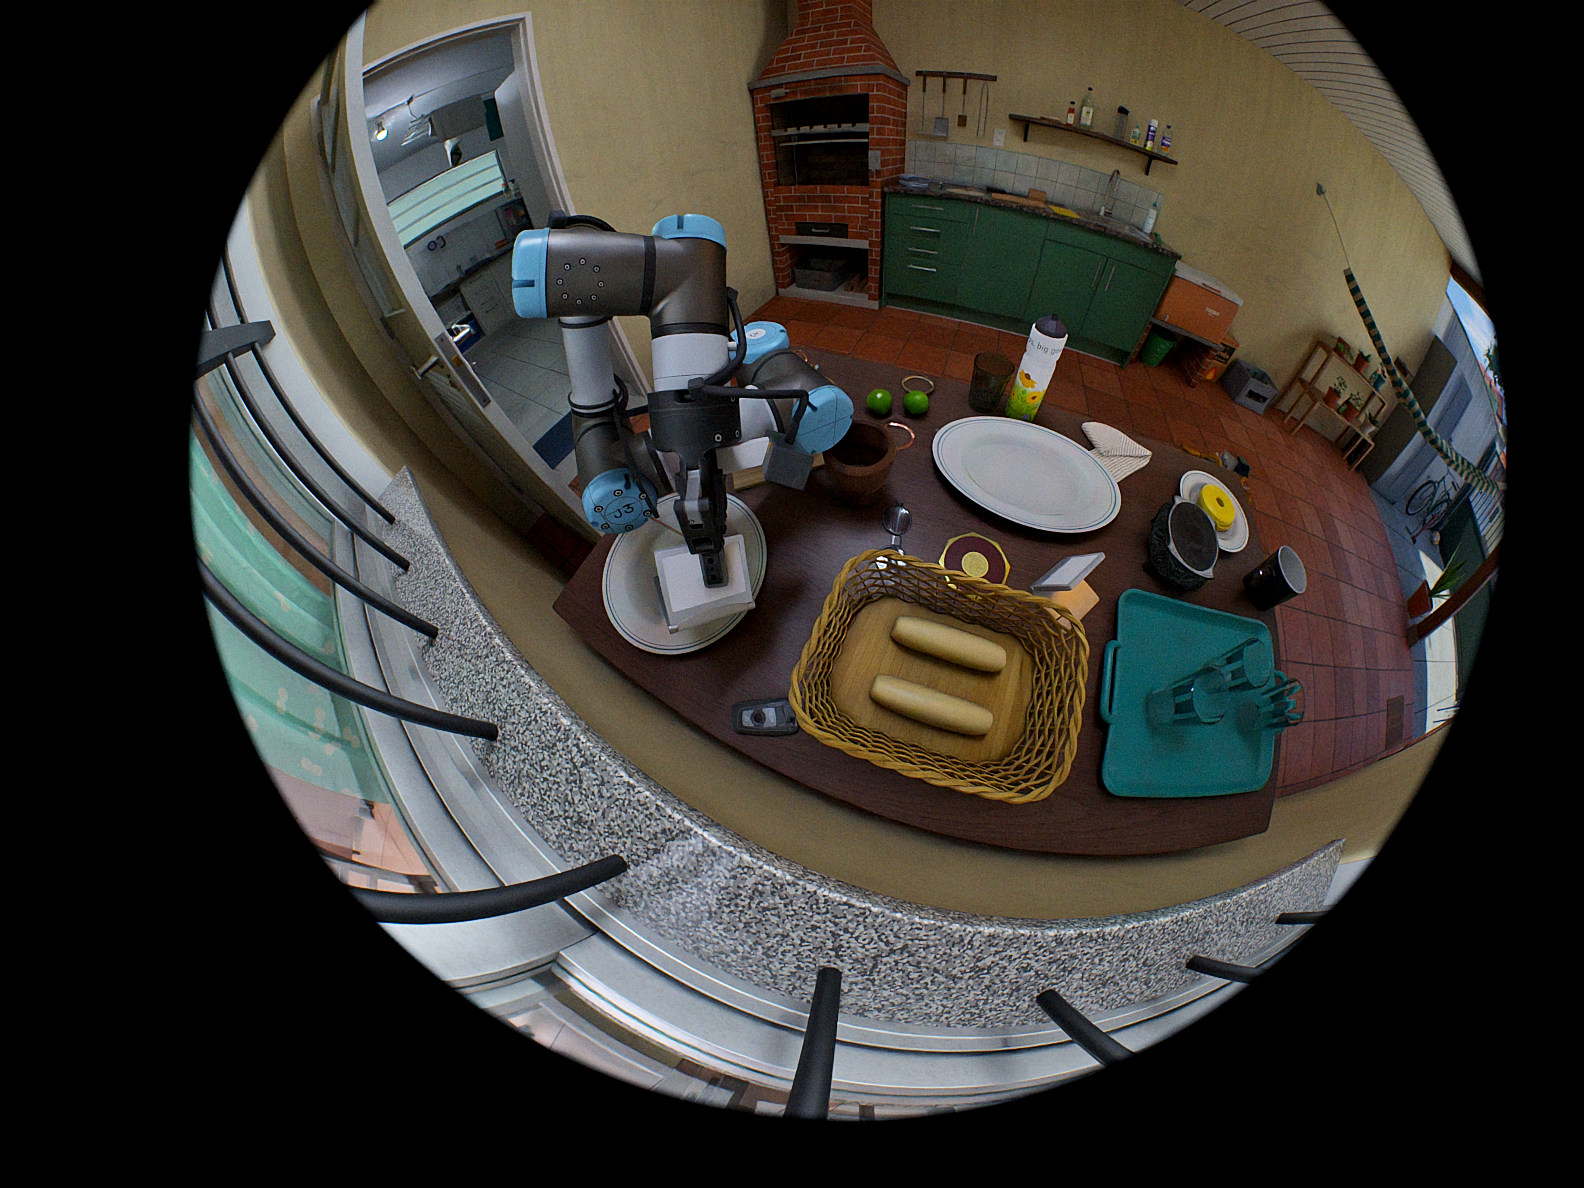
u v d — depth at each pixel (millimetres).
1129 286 1661
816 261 2770
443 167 1499
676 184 1496
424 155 1192
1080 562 398
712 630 385
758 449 276
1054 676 350
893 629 376
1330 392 1236
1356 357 999
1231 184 1117
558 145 842
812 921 79
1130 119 1233
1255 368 1791
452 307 2380
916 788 284
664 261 205
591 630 392
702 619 283
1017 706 329
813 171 2327
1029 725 304
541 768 113
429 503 352
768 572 459
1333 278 905
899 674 364
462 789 79
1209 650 324
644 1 652
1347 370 1160
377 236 171
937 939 69
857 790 285
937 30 1278
